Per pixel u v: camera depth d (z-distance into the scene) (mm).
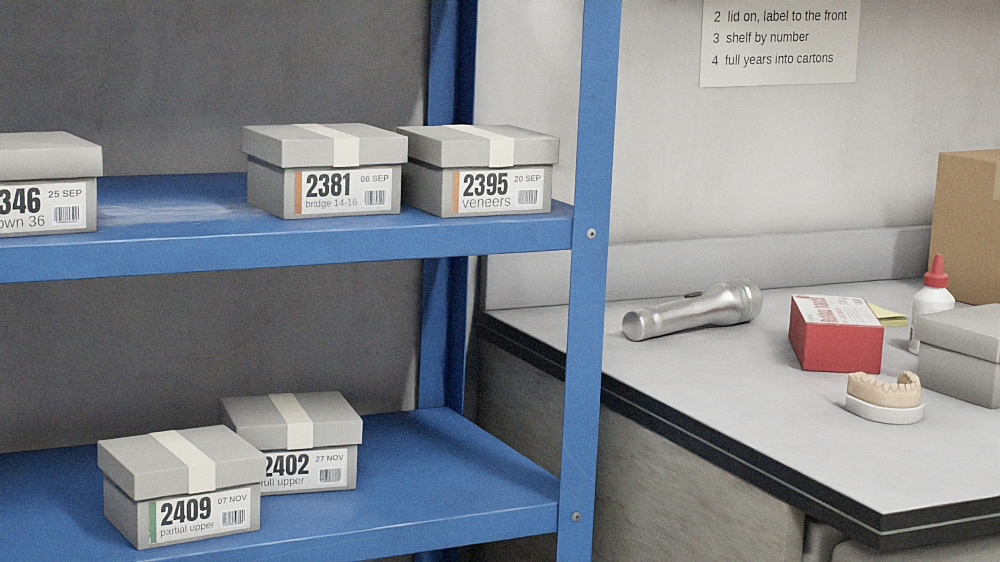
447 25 1581
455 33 1587
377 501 1385
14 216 1166
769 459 1227
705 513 1314
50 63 1425
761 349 1546
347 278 1598
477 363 1686
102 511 1335
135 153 1476
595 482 1471
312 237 1245
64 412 1497
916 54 1864
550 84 1656
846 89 1829
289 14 1515
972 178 1756
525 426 1588
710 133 1758
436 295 1638
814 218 1847
